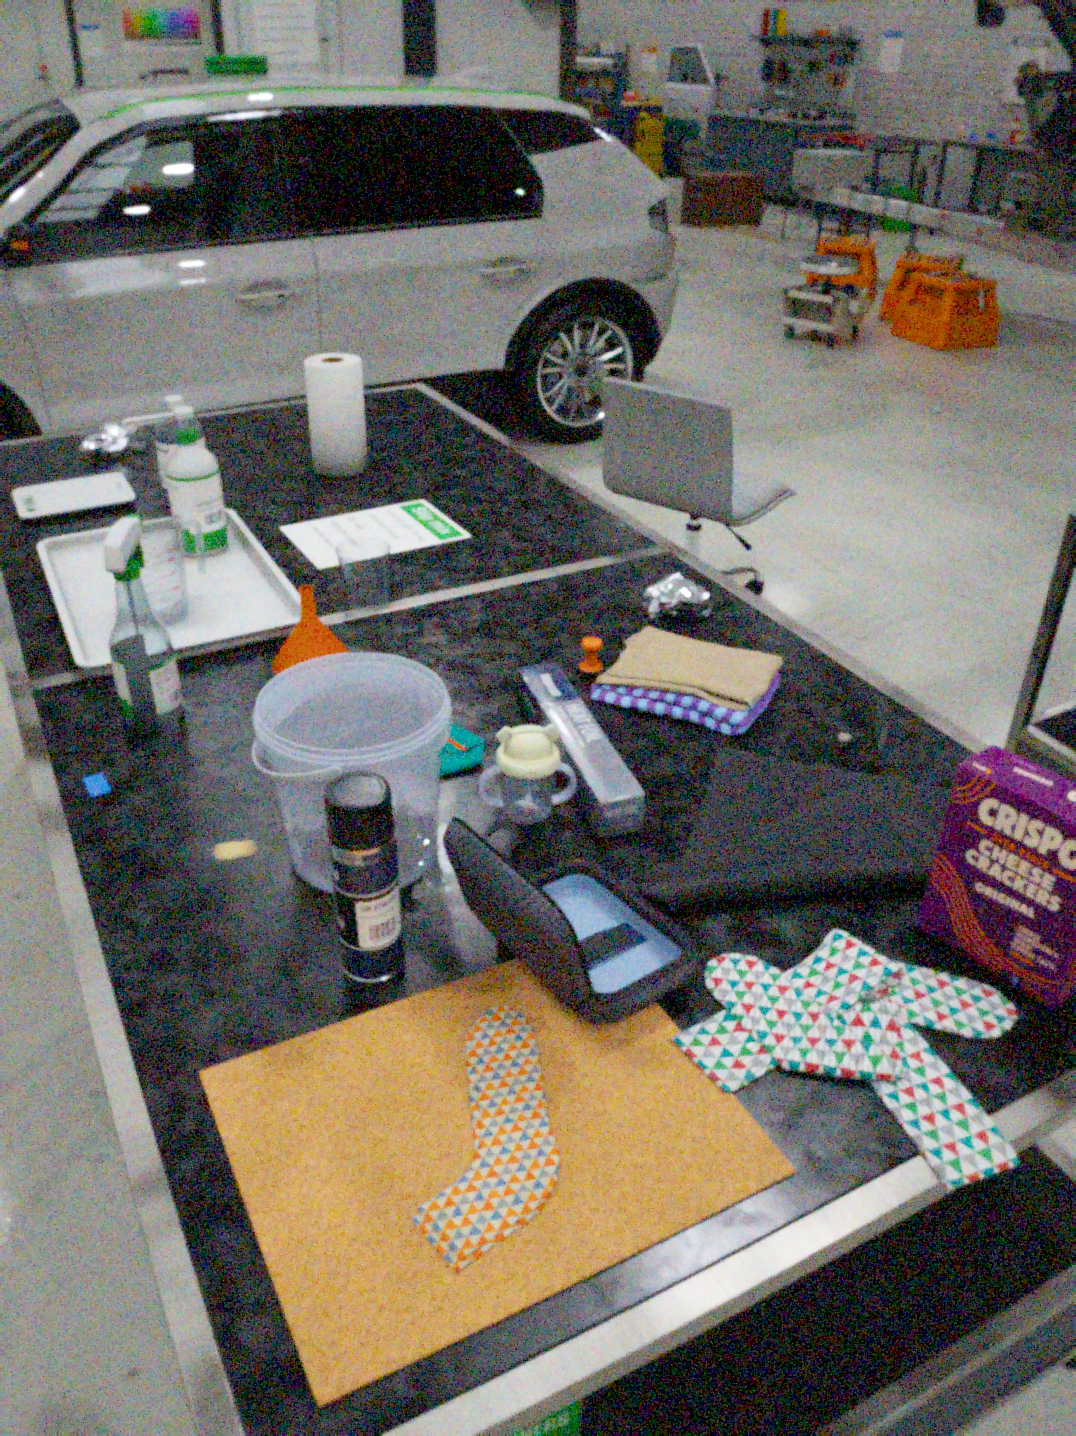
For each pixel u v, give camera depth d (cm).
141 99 378.0
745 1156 92.0
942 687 321.1
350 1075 98.8
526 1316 80.4
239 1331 79.0
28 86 1067.7
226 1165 91.0
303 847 121.5
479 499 219.5
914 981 109.1
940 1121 94.8
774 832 128.3
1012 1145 94.1
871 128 1173.0
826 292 669.3
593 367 492.2
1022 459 496.4
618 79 1243.6
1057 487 466.2
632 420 312.2
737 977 109.5
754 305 766.8
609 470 326.9
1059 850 99.1
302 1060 100.2
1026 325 735.5
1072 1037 103.3
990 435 525.4
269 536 202.9
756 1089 98.3
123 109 373.5
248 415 265.8
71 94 411.8
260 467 234.5
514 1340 78.8
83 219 508.3
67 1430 146.5
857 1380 123.7
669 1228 86.3
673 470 312.6
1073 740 239.1
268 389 424.8
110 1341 157.5
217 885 121.0
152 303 388.8
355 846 99.7
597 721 150.3
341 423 223.5
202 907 117.9
